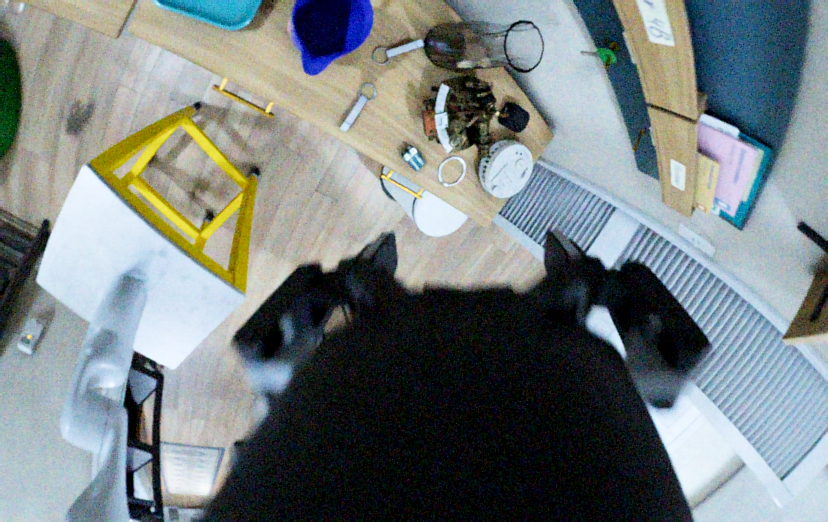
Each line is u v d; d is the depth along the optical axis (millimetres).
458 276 2106
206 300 475
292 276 108
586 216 1010
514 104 534
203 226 952
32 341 343
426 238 1751
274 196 1176
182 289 435
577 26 277
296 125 1057
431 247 1813
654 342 64
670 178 347
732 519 611
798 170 142
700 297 587
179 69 689
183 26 227
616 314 99
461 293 91
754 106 146
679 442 1509
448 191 613
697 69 179
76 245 266
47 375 357
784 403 301
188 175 922
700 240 502
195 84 756
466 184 624
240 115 918
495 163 576
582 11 234
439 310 83
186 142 852
